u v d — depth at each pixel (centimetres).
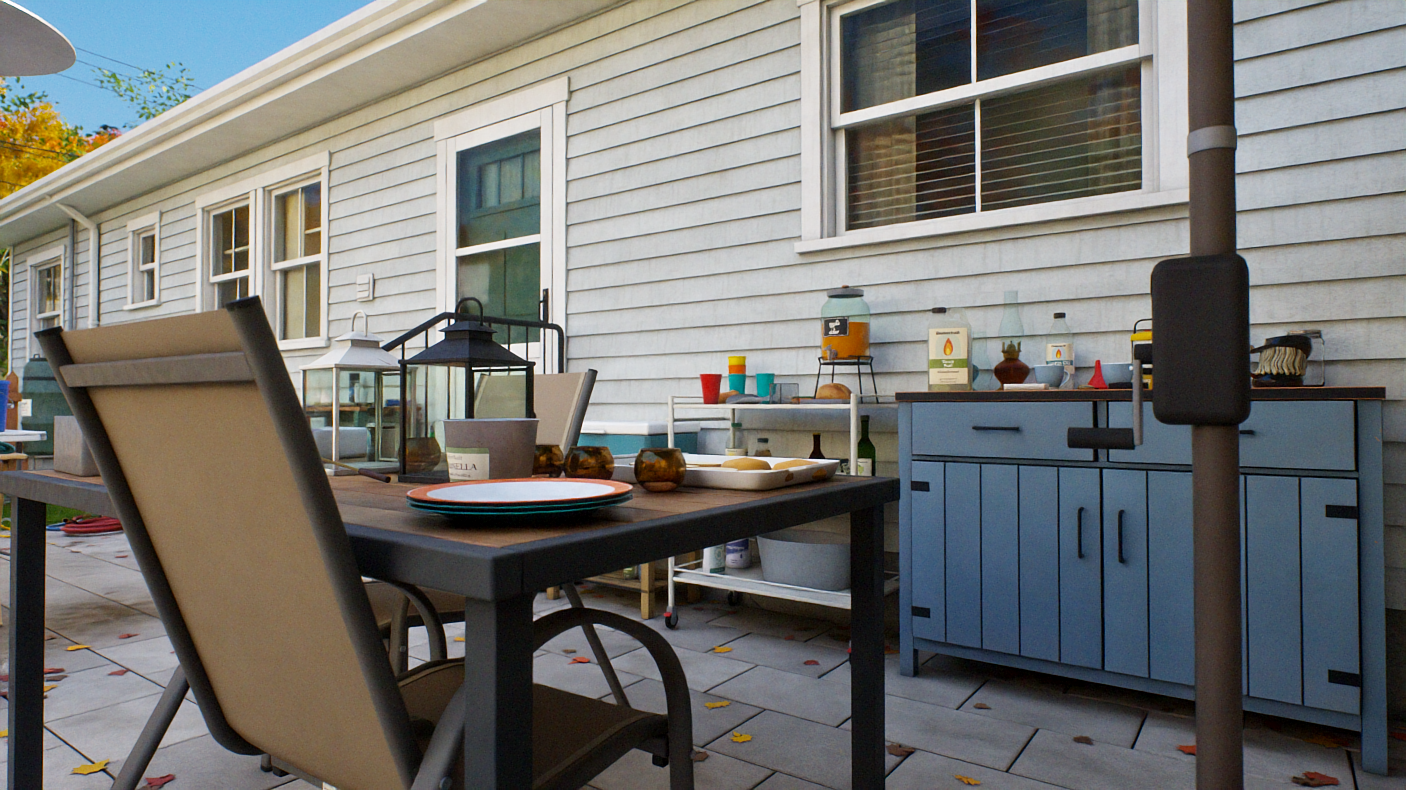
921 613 245.5
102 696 234.2
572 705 116.7
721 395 316.7
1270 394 195.0
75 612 328.7
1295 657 191.2
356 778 87.8
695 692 236.7
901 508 251.8
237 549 84.7
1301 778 180.8
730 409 338.8
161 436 85.9
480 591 68.7
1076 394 220.8
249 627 89.9
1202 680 74.5
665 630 301.7
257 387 71.0
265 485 76.7
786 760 191.5
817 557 278.5
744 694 235.0
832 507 119.3
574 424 199.1
